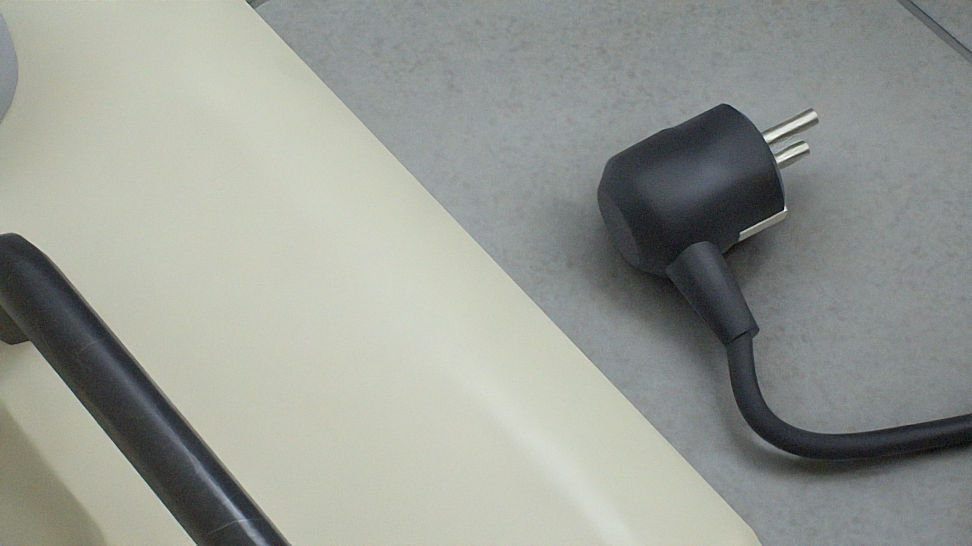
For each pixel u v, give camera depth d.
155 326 0.346
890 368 0.599
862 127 0.642
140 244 0.354
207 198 0.359
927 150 0.638
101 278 0.351
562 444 0.338
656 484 0.337
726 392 0.595
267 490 0.331
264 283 0.350
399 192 0.368
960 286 0.613
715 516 0.338
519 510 0.329
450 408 0.339
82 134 0.366
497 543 0.327
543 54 0.655
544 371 0.347
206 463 0.304
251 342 0.345
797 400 0.594
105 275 0.351
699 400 0.594
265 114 0.371
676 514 0.334
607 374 0.598
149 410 0.308
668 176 0.588
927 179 0.632
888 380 0.597
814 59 0.655
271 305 0.348
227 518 0.299
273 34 0.392
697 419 0.591
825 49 0.657
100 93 0.370
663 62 0.654
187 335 0.345
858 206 0.627
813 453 0.574
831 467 0.583
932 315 0.608
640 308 0.609
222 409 0.338
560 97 0.647
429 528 0.328
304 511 0.329
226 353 0.344
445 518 0.329
